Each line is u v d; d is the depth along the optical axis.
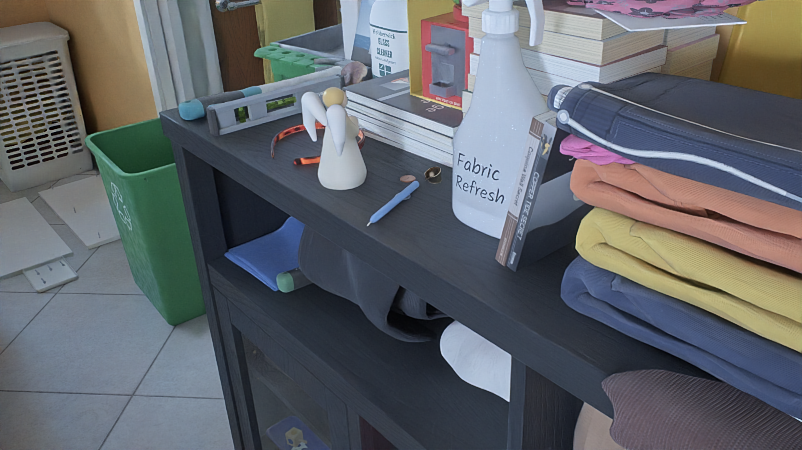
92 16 2.661
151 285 2.086
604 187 0.555
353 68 1.171
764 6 0.785
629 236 0.550
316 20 2.671
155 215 1.909
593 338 0.588
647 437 0.504
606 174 0.551
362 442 0.983
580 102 0.523
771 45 0.784
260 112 1.065
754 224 0.464
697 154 0.459
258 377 1.365
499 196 0.708
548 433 0.729
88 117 3.187
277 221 1.317
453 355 0.927
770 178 0.427
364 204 0.820
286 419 1.499
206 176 1.177
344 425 1.007
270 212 1.300
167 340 2.031
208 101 1.096
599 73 0.673
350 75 1.166
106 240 2.537
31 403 1.820
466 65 0.884
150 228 1.918
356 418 0.967
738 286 0.475
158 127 2.200
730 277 0.480
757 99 0.538
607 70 0.679
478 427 0.867
